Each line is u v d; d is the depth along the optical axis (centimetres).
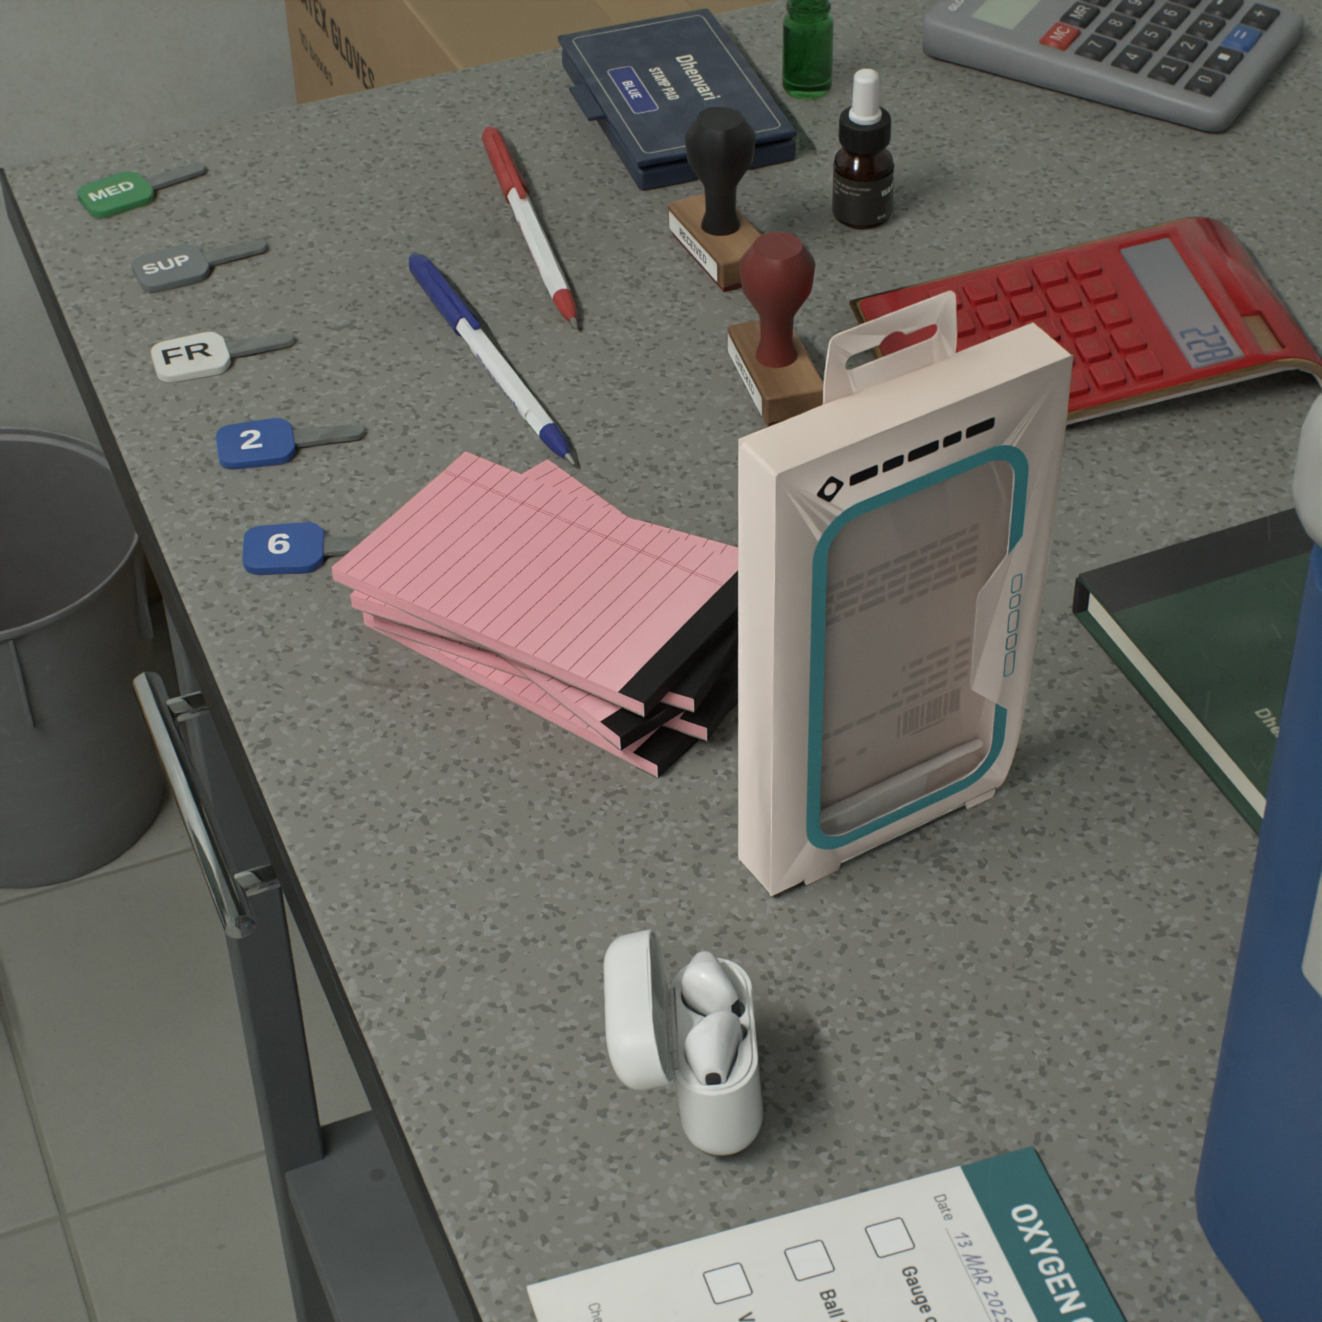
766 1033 80.8
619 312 108.2
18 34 195.0
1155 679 90.8
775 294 99.9
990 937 83.4
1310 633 60.3
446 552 92.8
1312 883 63.2
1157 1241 75.1
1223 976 82.1
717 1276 74.3
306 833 87.2
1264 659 89.7
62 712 195.2
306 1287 164.2
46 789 199.4
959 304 106.5
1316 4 125.3
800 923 84.0
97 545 208.3
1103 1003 81.4
